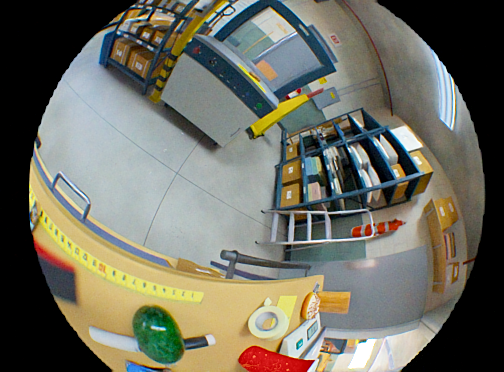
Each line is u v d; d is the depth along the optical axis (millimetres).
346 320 658
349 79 1420
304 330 190
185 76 566
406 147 714
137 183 637
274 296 179
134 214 586
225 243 1116
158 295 66
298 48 1242
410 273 444
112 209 459
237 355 81
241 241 1267
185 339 55
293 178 1809
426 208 561
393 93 909
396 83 645
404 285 430
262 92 685
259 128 1687
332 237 1491
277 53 1438
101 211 387
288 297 206
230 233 1190
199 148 1121
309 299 249
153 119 755
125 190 557
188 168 998
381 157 989
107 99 337
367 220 1234
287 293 210
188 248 840
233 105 801
